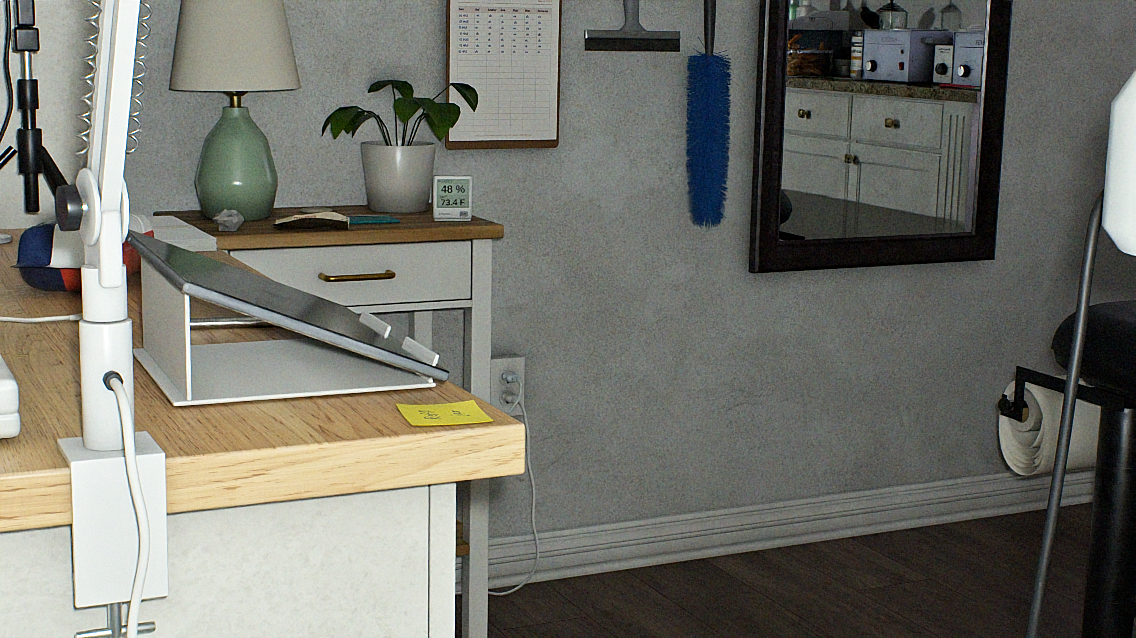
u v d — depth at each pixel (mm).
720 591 3120
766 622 2964
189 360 981
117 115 817
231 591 958
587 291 3121
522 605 3024
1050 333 3656
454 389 1053
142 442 889
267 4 2518
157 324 1073
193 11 2502
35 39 1610
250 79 2497
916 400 3522
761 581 3181
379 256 2533
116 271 850
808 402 3396
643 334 3192
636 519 3261
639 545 3260
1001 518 3623
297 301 1094
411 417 972
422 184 2736
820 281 3355
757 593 3114
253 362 1098
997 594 3135
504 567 3134
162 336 1057
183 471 881
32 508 849
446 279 2589
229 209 2568
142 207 2723
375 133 2879
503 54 2933
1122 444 2513
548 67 2976
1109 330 2385
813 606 3050
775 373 3347
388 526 995
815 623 2964
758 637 2891
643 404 3221
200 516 941
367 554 992
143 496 868
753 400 3335
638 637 2879
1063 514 3662
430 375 1005
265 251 2452
